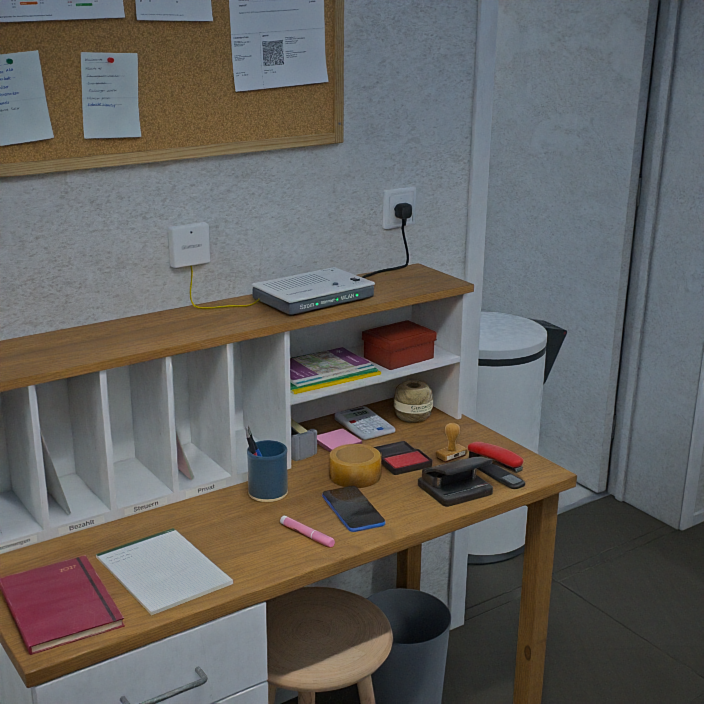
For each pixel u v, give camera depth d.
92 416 1.879
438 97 2.294
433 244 2.413
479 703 2.569
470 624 2.872
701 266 3.083
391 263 2.358
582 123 3.302
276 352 2.038
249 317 2.008
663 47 3.047
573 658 2.738
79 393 1.916
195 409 2.112
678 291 3.171
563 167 3.406
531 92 3.462
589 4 3.187
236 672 1.730
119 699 1.609
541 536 2.134
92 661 1.558
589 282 3.408
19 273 1.877
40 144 1.818
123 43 1.848
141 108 1.902
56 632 1.564
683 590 3.038
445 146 2.346
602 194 3.289
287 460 2.094
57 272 1.917
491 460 1.990
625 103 3.145
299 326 2.000
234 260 2.123
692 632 2.849
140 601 1.659
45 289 1.913
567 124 3.356
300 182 2.157
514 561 3.174
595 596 3.004
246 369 2.163
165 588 1.692
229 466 2.027
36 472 1.795
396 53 2.197
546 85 3.400
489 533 3.142
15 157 1.800
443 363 2.261
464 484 2.015
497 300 3.807
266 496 1.967
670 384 3.267
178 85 1.930
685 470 3.284
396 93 2.227
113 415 2.044
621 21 3.099
